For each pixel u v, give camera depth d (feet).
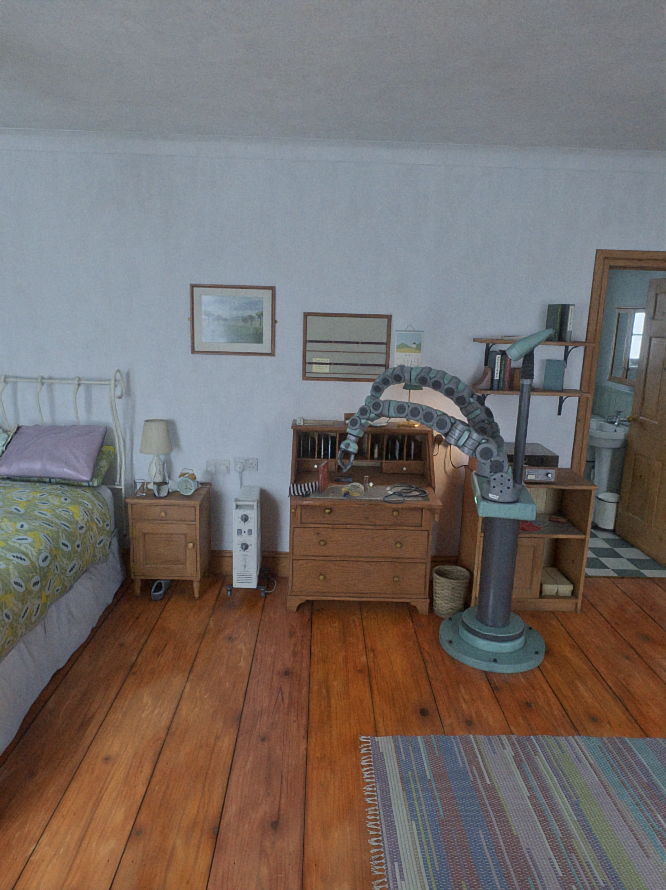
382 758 7.668
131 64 7.773
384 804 6.948
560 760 7.727
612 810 6.965
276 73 7.920
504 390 11.554
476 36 6.701
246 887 5.918
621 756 7.834
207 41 7.036
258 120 9.905
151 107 9.424
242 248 11.513
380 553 11.183
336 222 11.432
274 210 11.375
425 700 8.877
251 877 6.024
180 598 11.761
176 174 11.224
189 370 11.989
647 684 9.437
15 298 11.663
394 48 7.067
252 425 12.235
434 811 6.873
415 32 6.651
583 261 11.629
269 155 11.158
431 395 12.144
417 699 8.894
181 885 5.916
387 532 11.098
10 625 7.429
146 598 11.718
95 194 11.283
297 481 11.026
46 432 11.314
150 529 11.349
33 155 11.130
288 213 11.389
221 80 8.222
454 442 9.149
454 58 7.290
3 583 7.417
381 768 7.498
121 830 6.516
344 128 10.191
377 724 8.327
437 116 9.430
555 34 6.596
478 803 7.005
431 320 11.833
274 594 12.049
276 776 7.340
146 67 7.855
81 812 6.732
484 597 10.116
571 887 6.003
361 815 6.809
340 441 12.206
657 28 6.391
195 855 6.245
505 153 11.119
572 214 11.446
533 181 11.315
